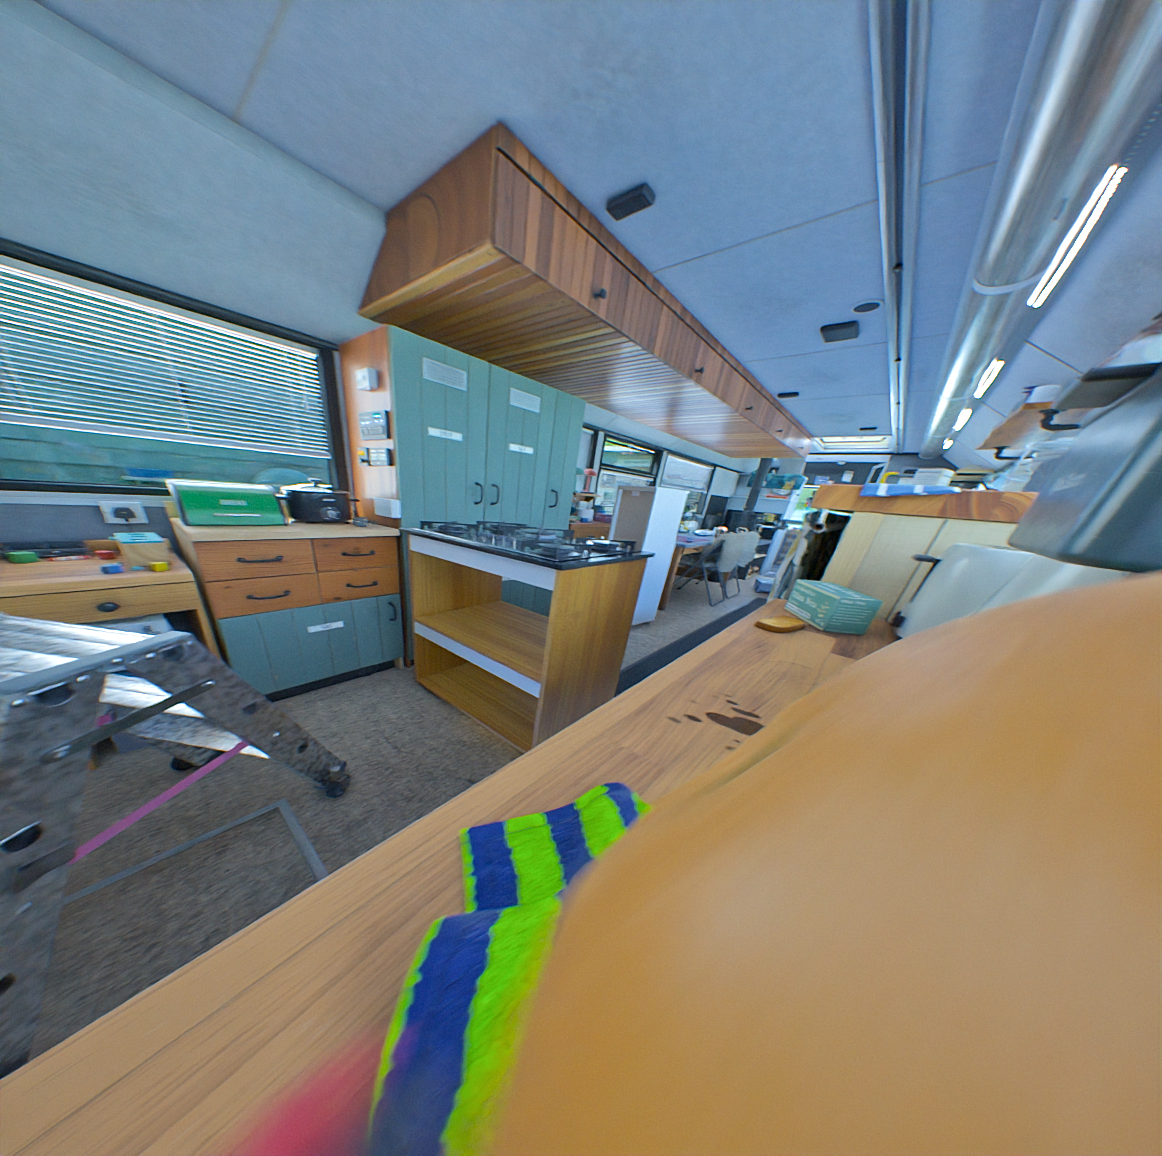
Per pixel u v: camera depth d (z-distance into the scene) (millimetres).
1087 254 991
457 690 1538
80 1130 98
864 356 1837
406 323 1405
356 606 1488
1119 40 530
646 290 1317
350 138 883
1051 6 560
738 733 295
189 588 1060
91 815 942
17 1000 493
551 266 1023
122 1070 108
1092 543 135
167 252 1027
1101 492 136
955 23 593
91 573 968
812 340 1714
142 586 990
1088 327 1197
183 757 1034
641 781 236
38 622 644
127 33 703
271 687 1373
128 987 641
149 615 1127
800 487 4624
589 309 1173
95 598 936
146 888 791
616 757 256
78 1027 592
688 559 3404
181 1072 109
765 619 575
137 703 727
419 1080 99
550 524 2132
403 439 1369
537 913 133
